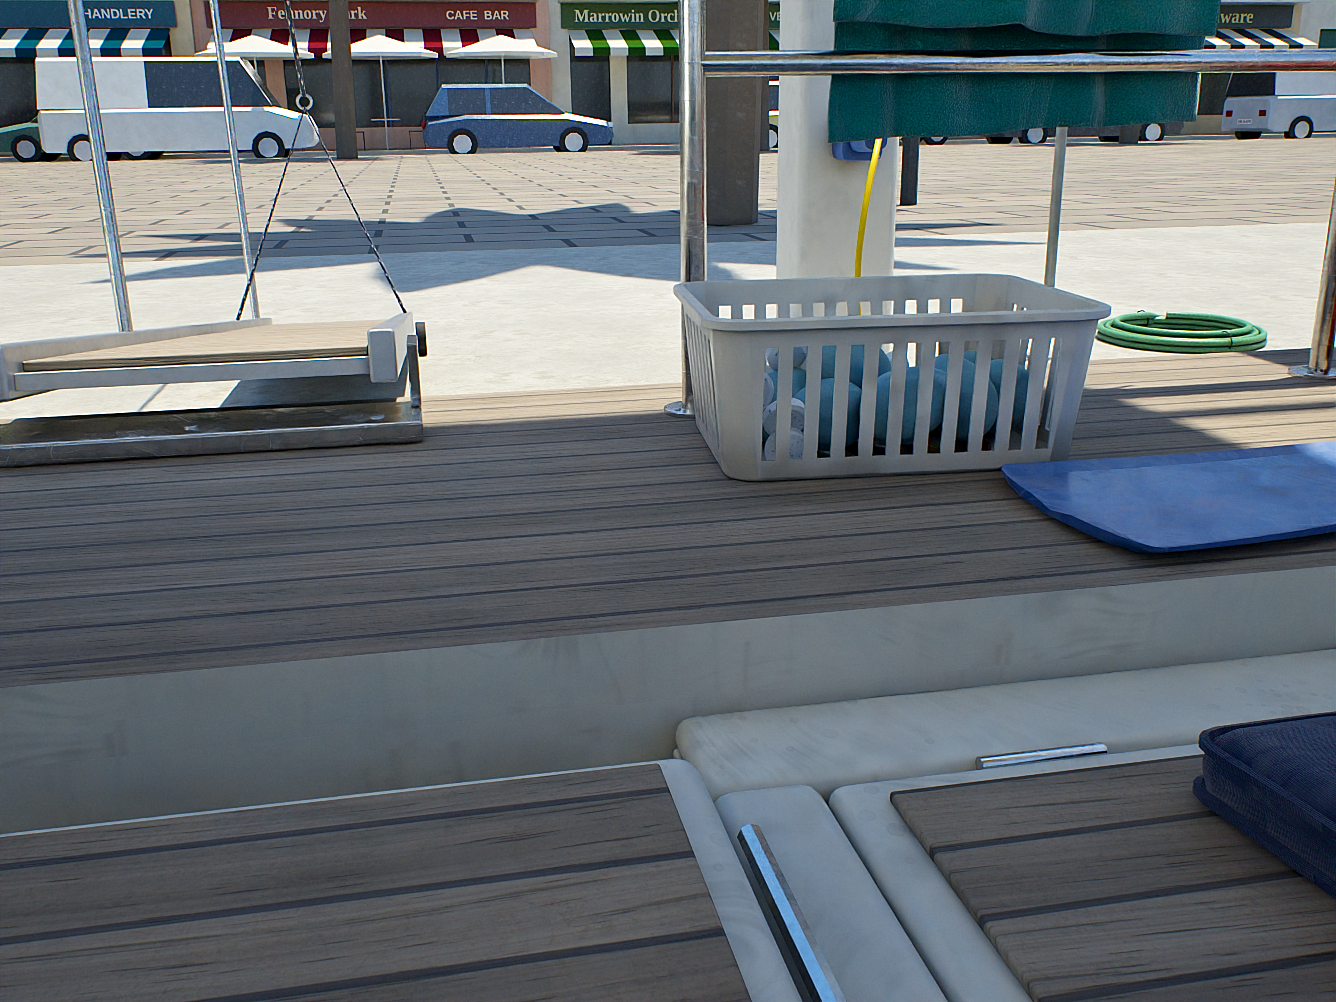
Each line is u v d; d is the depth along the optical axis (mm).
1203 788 570
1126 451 1013
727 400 921
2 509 902
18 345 1096
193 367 1103
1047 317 906
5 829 633
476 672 659
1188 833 552
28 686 614
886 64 1106
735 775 618
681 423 1130
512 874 473
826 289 1115
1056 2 1108
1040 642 724
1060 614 722
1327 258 1261
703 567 763
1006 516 852
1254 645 756
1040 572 746
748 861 522
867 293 1120
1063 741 648
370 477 970
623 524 847
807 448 934
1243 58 1171
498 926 442
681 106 1087
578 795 528
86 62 1489
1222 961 468
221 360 1125
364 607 707
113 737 630
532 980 414
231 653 648
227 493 933
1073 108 1180
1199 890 511
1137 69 1157
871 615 697
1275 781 530
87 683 619
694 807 529
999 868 528
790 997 415
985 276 1127
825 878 529
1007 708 684
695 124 1086
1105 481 905
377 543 816
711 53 1076
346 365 1128
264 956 428
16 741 621
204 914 452
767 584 733
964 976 471
